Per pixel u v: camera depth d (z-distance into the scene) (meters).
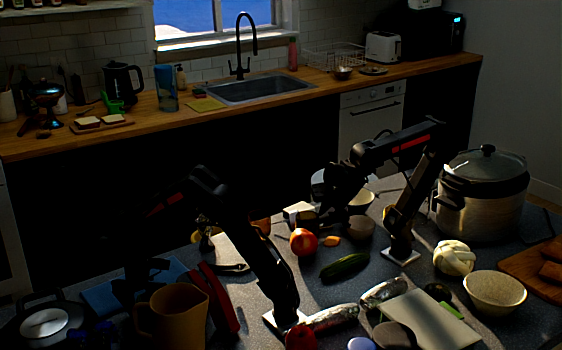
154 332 1.228
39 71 2.972
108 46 3.130
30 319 1.232
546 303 1.448
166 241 3.082
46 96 2.621
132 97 3.081
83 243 2.803
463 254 1.516
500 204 1.635
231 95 3.508
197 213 3.136
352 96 3.498
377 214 1.886
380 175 3.929
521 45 3.813
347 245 1.706
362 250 1.680
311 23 3.871
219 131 3.022
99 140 2.634
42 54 2.952
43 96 2.616
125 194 2.831
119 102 2.921
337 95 3.431
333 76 3.617
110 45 3.134
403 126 3.890
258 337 1.336
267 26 3.829
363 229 1.782
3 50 2.843
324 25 3.942
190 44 3.413
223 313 1.320
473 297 1.370
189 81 3.484
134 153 2.781
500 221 1.665
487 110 4.173
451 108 4.140
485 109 4.186
